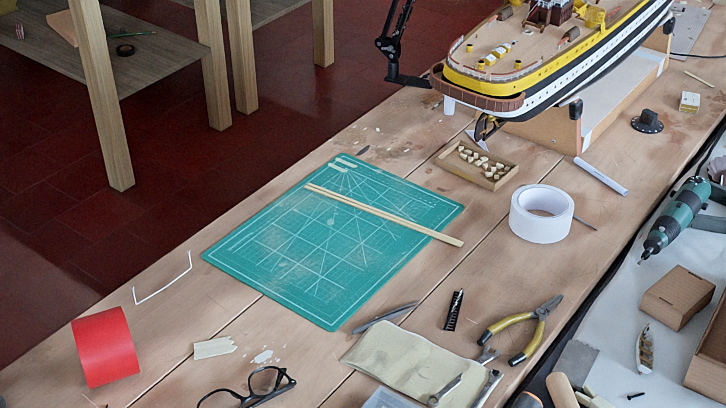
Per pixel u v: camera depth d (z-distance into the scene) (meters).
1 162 2.833
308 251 1.301
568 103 1.463
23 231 2.544
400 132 1.577
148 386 1.090
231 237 1.326
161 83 3.266
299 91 3.225
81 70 2.653
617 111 1.607
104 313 1.070
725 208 1.430
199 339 1.156
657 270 1.302
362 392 1.084
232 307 1.206
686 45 1.861
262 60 3.422
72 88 3.230
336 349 1.143
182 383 1.094
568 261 1.290
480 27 1.406
